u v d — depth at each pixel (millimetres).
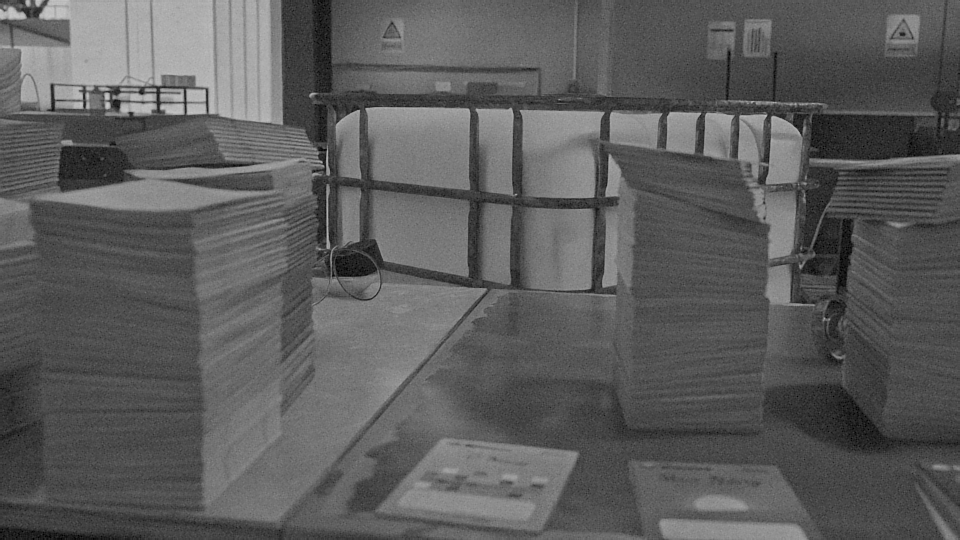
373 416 1362
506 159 2400
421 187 2572
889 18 8047
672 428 1321
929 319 1281
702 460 1211
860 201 1394
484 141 2461
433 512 1030
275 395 1247
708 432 1315
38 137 1510
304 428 1300
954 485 1080
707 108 2582
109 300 1012
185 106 7580
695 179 1266
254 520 1014
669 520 1027
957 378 1287
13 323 1238
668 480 1136
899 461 1220
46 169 1552
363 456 1202
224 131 1466
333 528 1001
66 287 1018
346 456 1204
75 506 1044
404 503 1052
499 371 1595
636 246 1286
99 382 1023
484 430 1306
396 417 1356
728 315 1296
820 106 2957
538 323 1949
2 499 1057
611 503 1075
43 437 1247
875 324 1360
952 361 1284
